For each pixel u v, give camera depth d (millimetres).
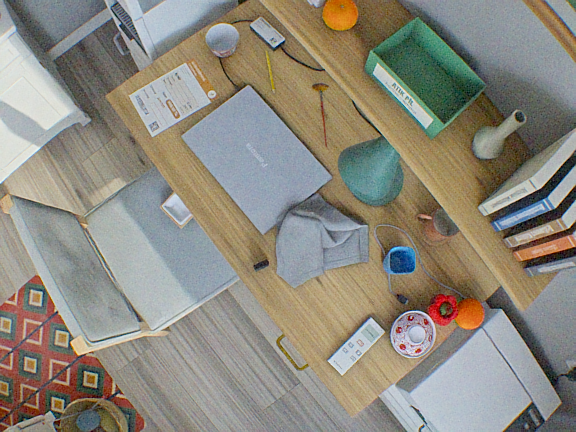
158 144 1281
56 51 2097
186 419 1854
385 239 1244
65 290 1065
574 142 606
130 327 1284
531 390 1195
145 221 1508
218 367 1897
